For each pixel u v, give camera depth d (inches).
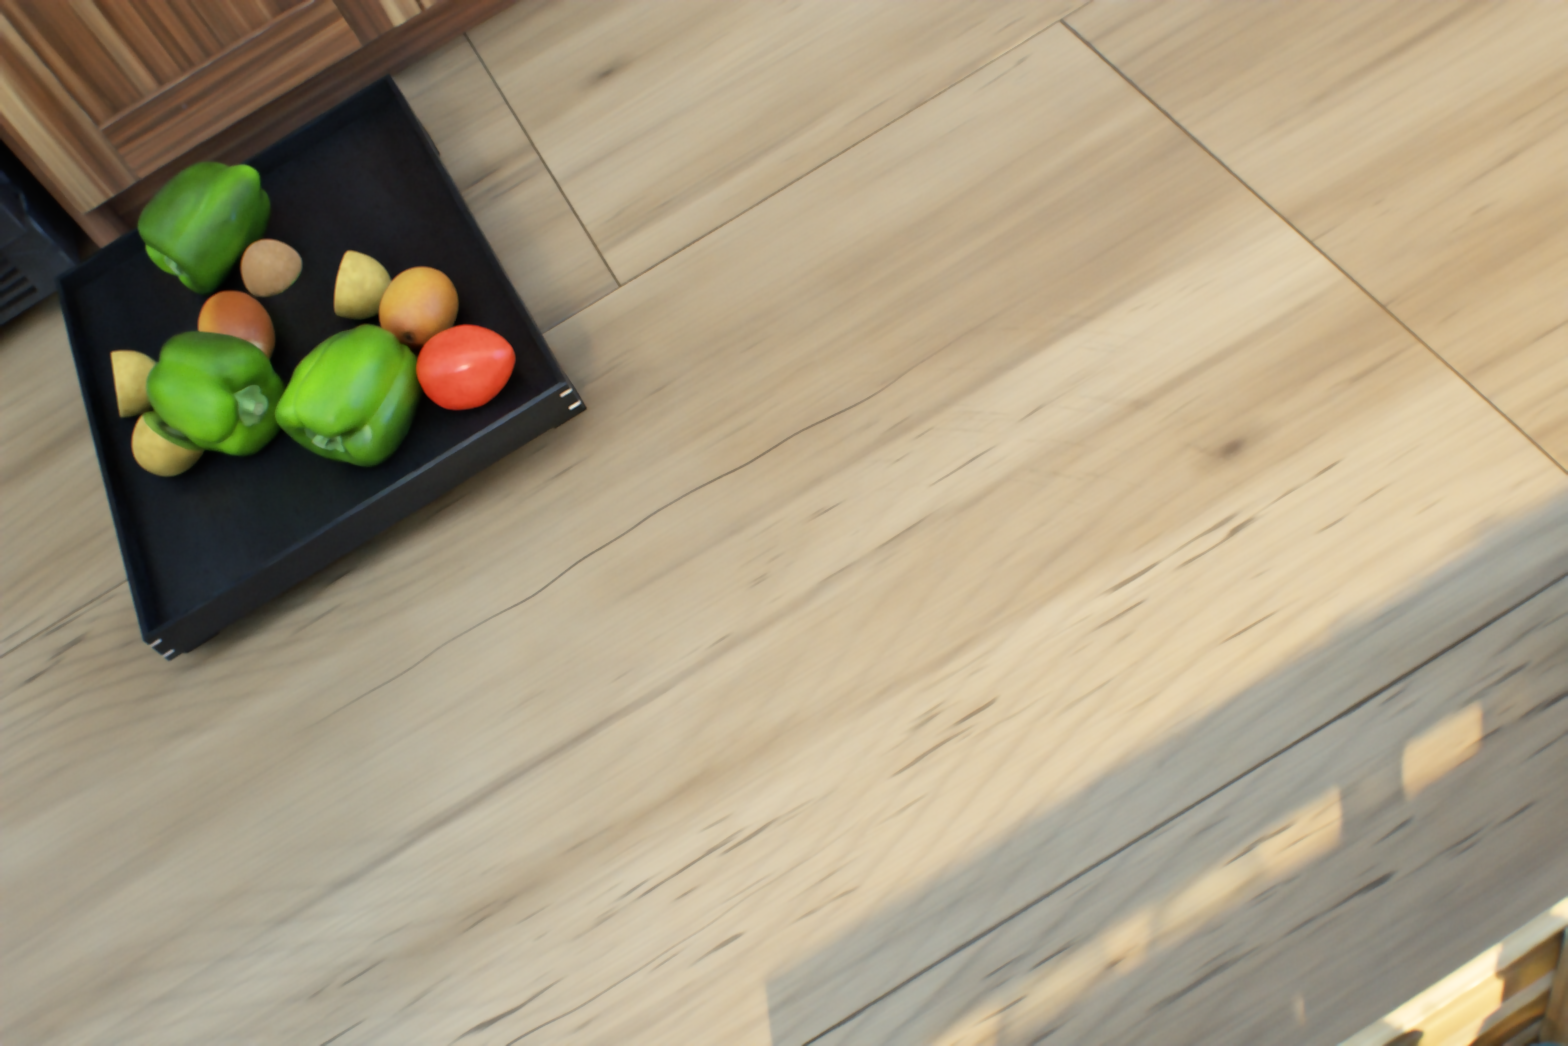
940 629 38.12
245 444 45.88
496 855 38.53
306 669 43.81
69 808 43.70
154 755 43.80
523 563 43.49
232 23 52.70
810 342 44.72
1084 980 32.43
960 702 36.85
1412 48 43.71
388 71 58.47
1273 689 34.64
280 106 57.61
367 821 40.30
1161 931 32.49
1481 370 37.42
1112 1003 32.00
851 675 38.18
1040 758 35.44
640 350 46.68
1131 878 33.29
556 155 53.03
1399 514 36.03
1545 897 30.50
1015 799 35.09
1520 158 40.48
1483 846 31.42
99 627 47.30
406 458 44.96
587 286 48.97
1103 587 37.36
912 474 40.98
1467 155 41.06
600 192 51.26
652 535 42.60
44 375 55.18
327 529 43.30
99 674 46.21
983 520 39.49
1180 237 42.57
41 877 42.65
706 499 42.71
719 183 49.68
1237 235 41.99
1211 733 34.52
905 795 35.97
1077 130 46.02
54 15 49.97
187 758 43.36
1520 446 36.01
